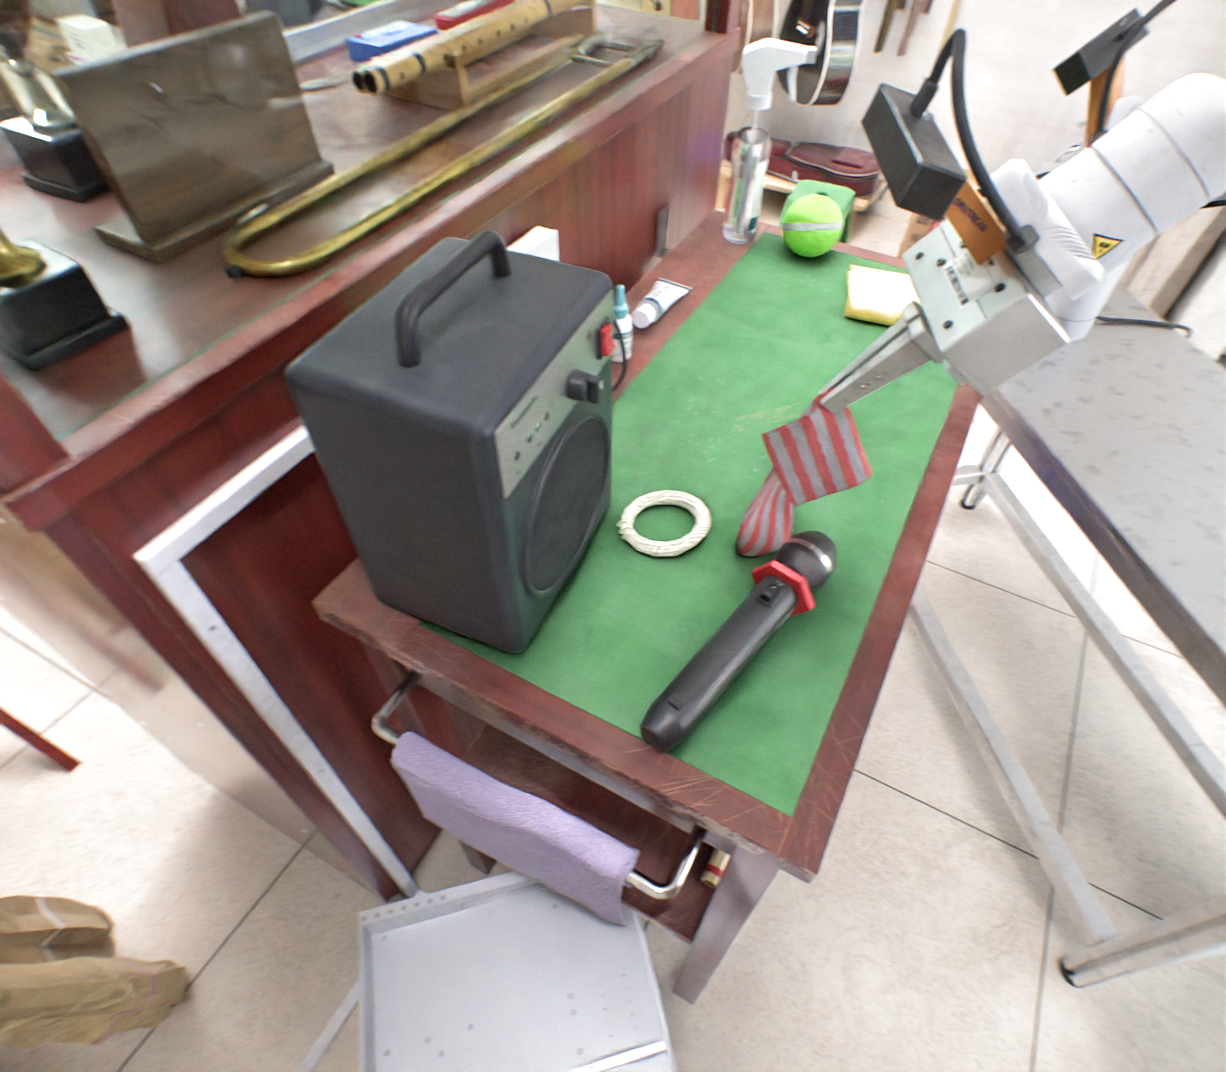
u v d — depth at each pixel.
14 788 1.347
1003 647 1.587
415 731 0.832
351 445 0.471
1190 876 1.281
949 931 1.213
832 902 1.239
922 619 1.466
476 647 0.621
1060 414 1.099
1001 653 1.576
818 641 0.631
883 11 2.493
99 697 1.469
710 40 1.049
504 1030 1.101
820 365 0.898
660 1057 1.085
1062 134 2.480
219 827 1.304
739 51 2.467
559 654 0.618
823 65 2.335
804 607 0.623
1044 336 0.455
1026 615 1.645
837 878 1.264
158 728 1.022
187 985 1.145
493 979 1.144
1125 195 0.422
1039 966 1.183
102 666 0.824
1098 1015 1.142
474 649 0.620
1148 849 1.309
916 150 0.394
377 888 1.106
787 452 0.609
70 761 1.371
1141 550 0.921
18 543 0.528
